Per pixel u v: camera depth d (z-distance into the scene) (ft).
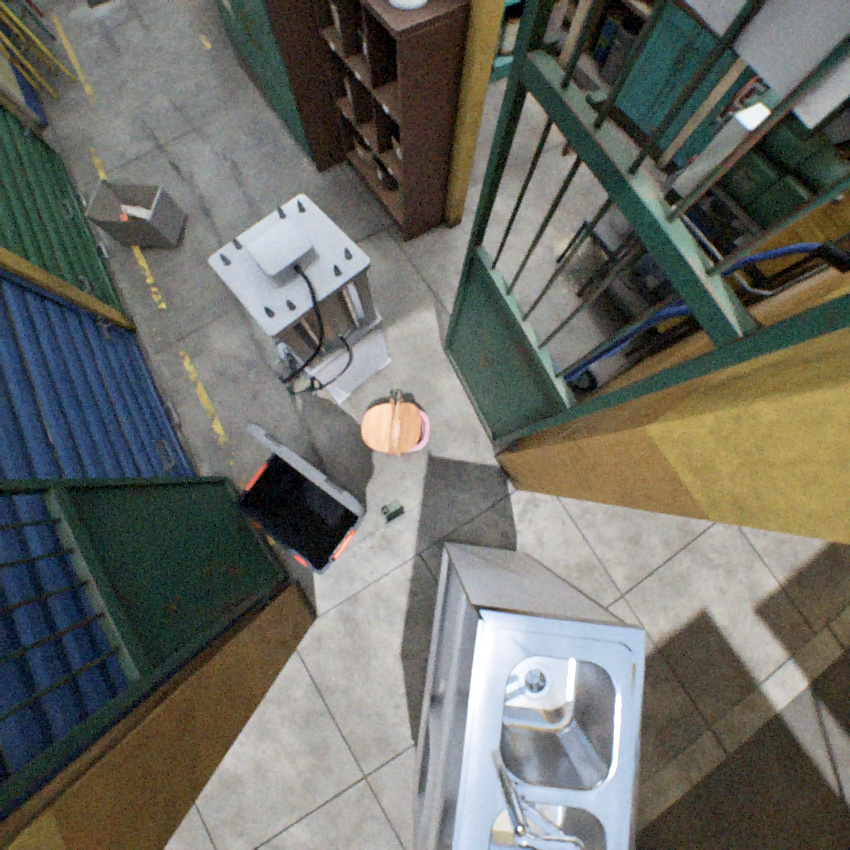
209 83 7.183
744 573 4.969
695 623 4.826
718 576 4.964
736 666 4.693
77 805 1.515
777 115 0.841
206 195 6.491
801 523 1.249
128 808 1.681
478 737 2.193
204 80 7.206
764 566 4.988
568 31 6.939
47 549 2.754
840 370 1.008
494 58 6.305
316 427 5.478
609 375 5.654
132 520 3.029
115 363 4.971
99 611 2.275
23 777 1.441
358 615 4.886
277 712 4.605
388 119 4.597
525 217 6.335
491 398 4.451
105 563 2.528
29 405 3.315
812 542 5.057
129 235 5.925
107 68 7.343
